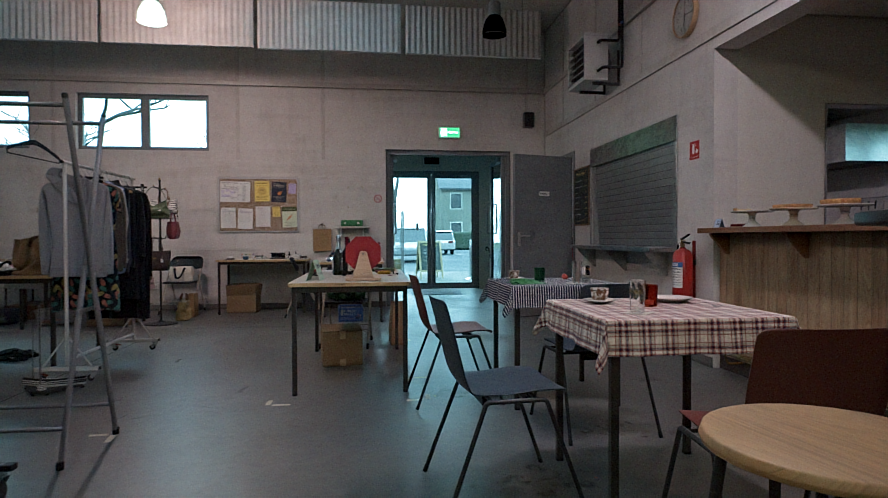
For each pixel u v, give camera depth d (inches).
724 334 83.01
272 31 293.66
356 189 348.12
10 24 278.90
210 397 151.65
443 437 120.69
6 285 220.74
